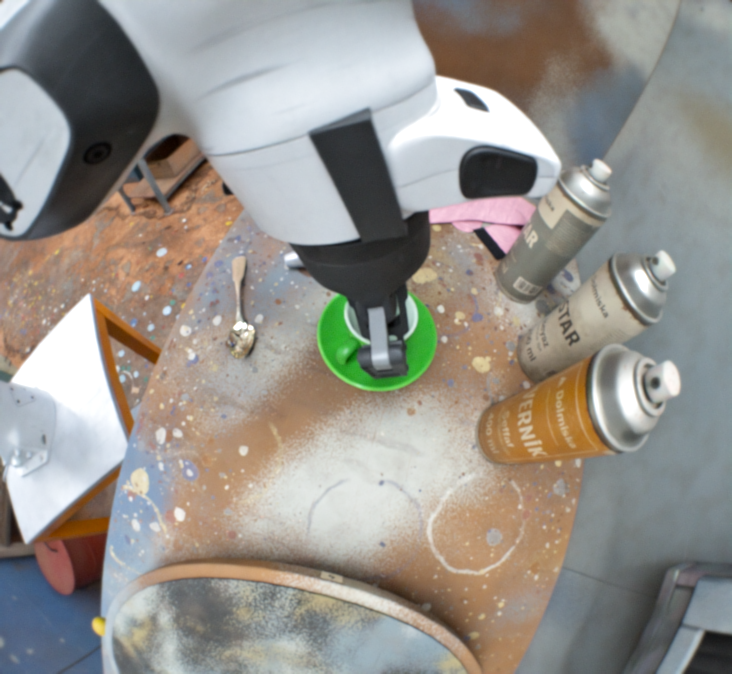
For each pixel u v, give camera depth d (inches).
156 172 55.93
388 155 2.69
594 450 4.90
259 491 9.98
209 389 11.31
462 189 3.33
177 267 53.54
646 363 4.00
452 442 10.75
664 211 6.49
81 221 2.66
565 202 7.40
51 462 12.88
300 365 11.74
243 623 5.71
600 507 8.15
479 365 11.84
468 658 5.28
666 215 6.41
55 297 51.97
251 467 10.29
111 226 60.12
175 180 57.47
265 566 6.71
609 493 7.98
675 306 6.36
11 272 57.75
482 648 7.30
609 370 4.54
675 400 5.88
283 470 10.30
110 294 51.57
